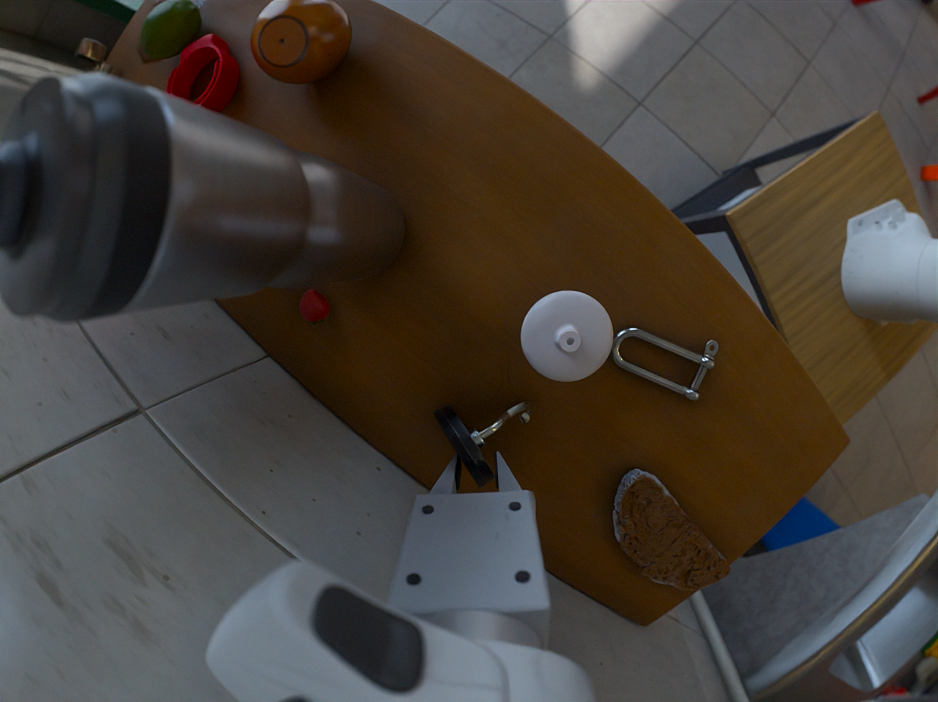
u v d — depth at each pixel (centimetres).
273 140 12.7
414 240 29.3
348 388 32.3
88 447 14.1
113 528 12.4
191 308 29.5
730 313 27.5
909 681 109.2
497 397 31.0
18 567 7.1
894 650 31.8
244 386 27.7
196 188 8.3
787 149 62.2
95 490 12.9
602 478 31.4
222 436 22.4
